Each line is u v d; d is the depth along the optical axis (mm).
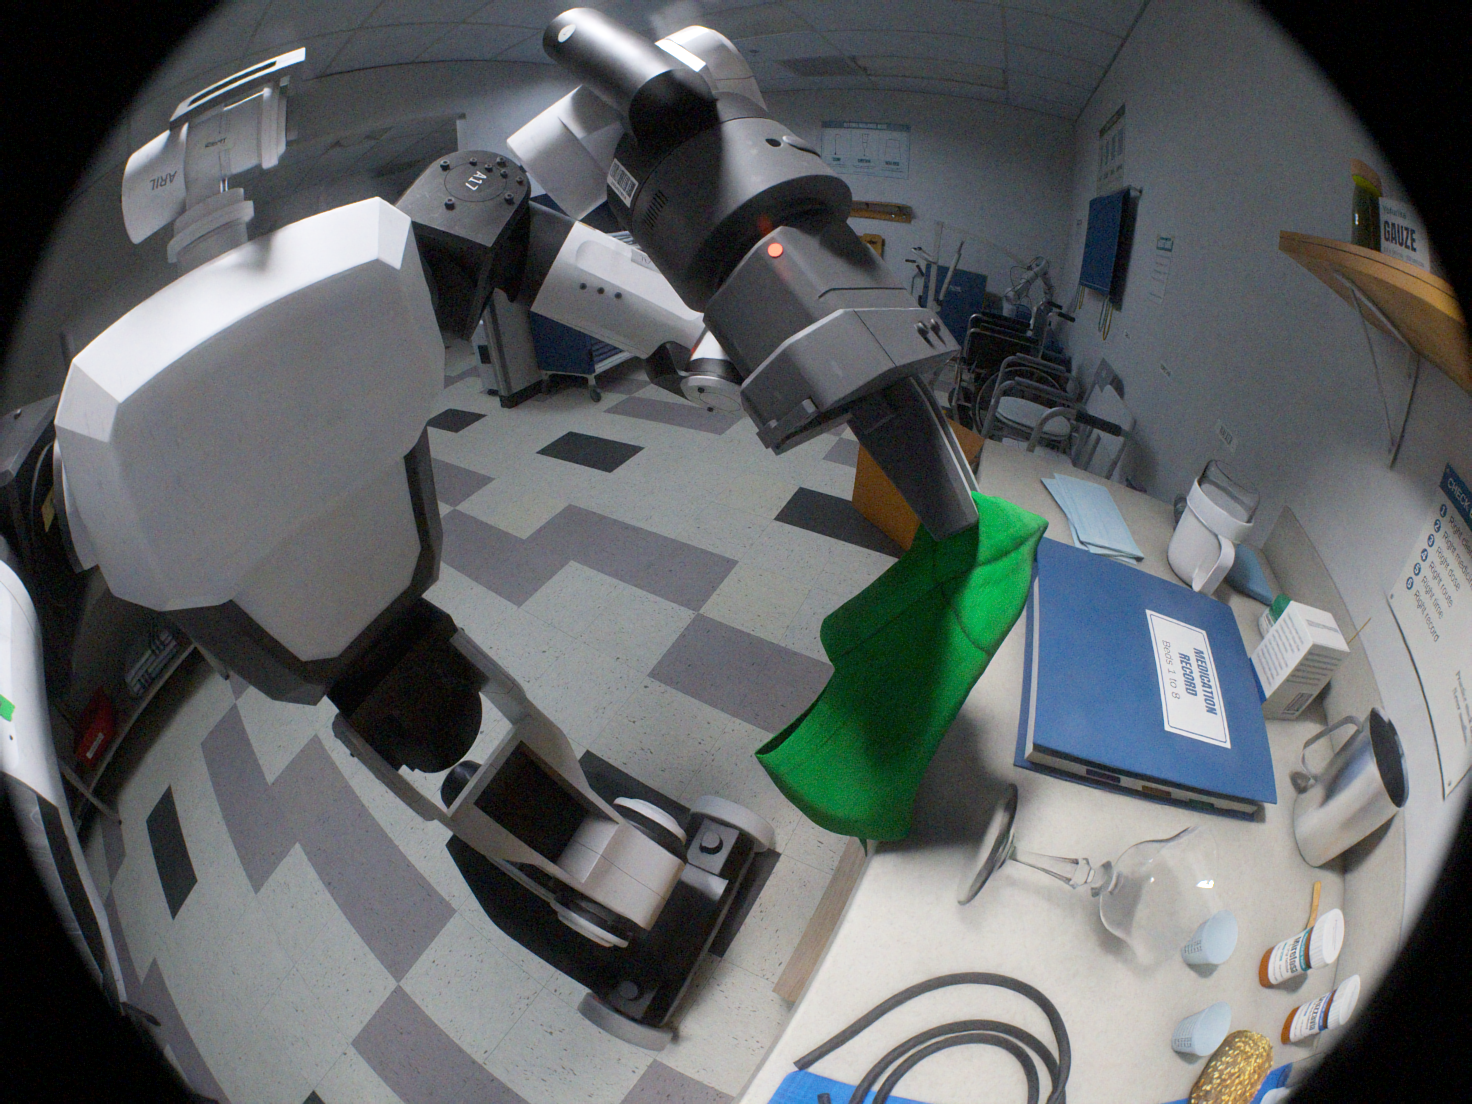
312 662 222
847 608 211
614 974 668
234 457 134
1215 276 663
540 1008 712
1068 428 1833
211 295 97
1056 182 2705
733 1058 653
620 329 371
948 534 177
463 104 1680
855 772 249
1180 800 251
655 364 405
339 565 224
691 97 124
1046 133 2426
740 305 152
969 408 2949
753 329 153
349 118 1135
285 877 784
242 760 1039
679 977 683
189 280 84
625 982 629
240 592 160
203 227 81
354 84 995
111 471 66
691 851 871
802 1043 179
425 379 236
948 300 3768
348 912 778
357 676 298
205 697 1198
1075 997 166
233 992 370
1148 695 299
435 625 348
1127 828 250
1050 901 225
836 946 227
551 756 443
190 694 1186
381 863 920
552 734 451
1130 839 243
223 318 104
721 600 1713
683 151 134
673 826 558
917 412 162
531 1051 618
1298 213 227
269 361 137
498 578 1814
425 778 1149
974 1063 150
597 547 1949
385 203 176
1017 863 252
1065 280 3073
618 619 1648
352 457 206
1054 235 3051
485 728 1300
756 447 2574
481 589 1766
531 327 2992
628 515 2115
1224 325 659
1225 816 224
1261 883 161
